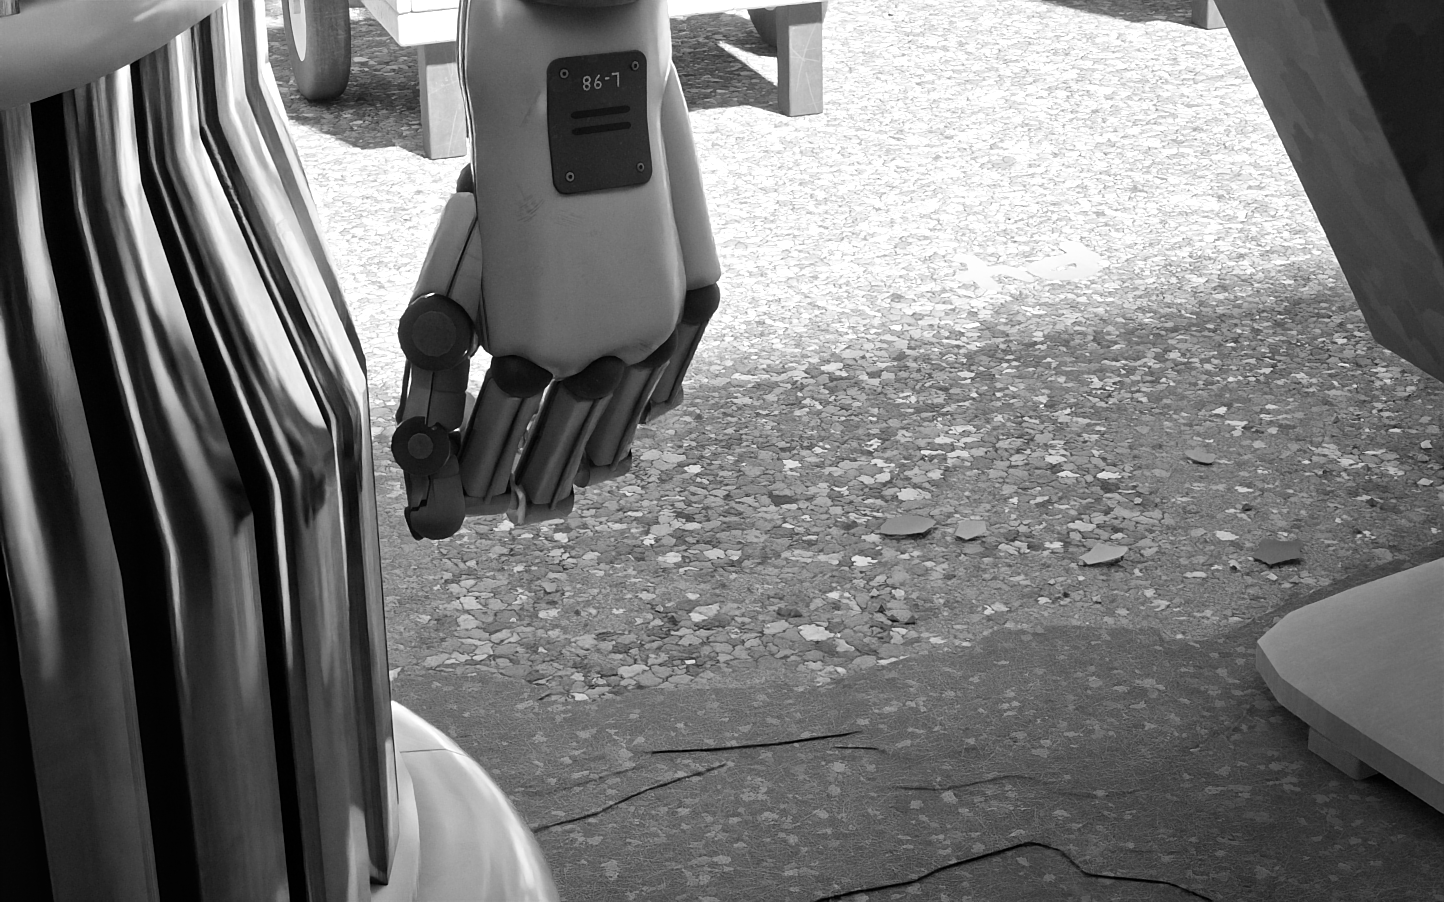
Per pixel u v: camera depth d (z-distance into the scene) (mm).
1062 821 1256
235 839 698
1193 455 1688
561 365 701
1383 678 1296
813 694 1400
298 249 749
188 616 668
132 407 655
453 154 2478
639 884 1223
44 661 638
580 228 699
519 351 698
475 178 703
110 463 672
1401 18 375
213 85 720
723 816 1280
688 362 750
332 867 744
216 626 678
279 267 733
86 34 626
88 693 649
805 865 1231
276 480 701
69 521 638
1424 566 1422
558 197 696
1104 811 1263
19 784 667
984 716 1363
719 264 735
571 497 755
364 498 765
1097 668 1408
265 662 697
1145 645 1431
